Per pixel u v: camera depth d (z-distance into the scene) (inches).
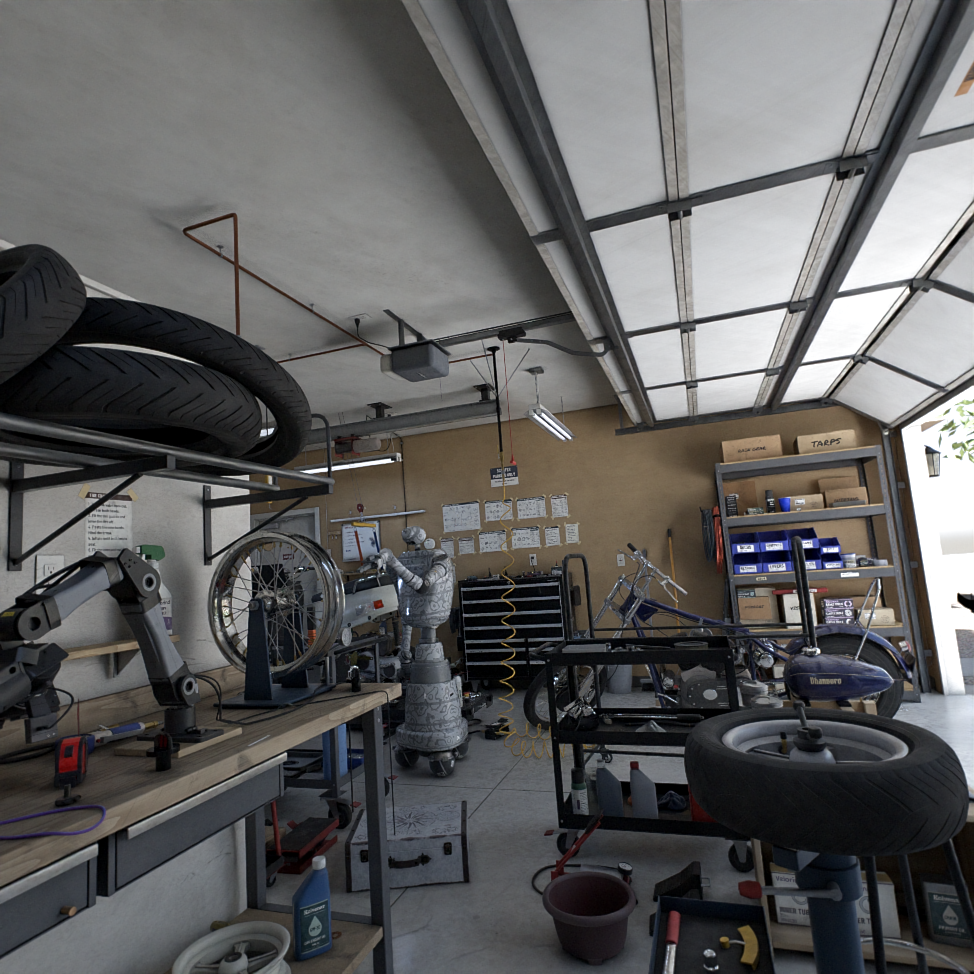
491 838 111.19
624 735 99.71
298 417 58.96
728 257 102.49
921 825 33.49
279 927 66.66
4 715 42.62
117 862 41.17
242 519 88.68
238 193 95.69
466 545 259.12
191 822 47.11
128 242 106.88
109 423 61.75
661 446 236.57
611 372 161.32
